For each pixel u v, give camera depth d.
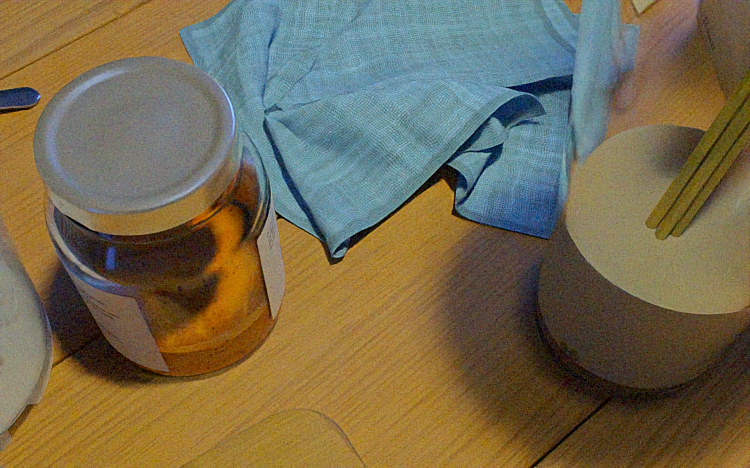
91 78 0.289
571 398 0.348
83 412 0.344
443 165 0.407
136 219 0.265
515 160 0.408
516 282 0.375
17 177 0.403
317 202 0.380
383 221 0.391
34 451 0.336
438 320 0.366
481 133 0.393
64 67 0.438
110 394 0.348
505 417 0.344
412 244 0.385
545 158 0.408
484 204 0.395
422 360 0.357
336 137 0.385
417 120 0.384
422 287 0.374
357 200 0.386
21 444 0.338
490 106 0.383
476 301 0.371
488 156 0.394
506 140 0.413
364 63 0.422
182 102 0.286
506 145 0.412
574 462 0.335
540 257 0.382
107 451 0.336
